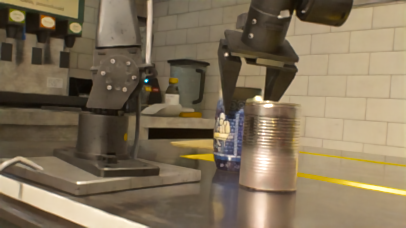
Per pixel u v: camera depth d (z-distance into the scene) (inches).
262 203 18.07
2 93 60.56
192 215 15.27
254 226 14.36
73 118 53.17
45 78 72.13
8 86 67.88
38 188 18.06
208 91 79.17
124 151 21.78
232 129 26.35
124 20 20.93
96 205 15.79
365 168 33.47
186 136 81.62
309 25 65.05
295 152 21.21
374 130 57.62
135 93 21.20
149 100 75.57
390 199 20.97
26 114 48.96
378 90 57.45
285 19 22.67
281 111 20.68
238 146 26.30
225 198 18.59
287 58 24.11
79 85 82.88
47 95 65.29
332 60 62.24
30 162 19.07
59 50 73.61
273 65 24.27
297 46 66.38
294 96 66.43
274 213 16.42
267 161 20.75
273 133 20.71
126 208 15.65
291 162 21.04
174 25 86.35
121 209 15.45
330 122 62.10
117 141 21.27
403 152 54.95
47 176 18.52
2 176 20.39
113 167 18.85
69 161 21.72
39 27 64.80
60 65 70.59
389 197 21.50
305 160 36.41
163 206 16.34
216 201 17.86
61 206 16.83
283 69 24.46
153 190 19.27
